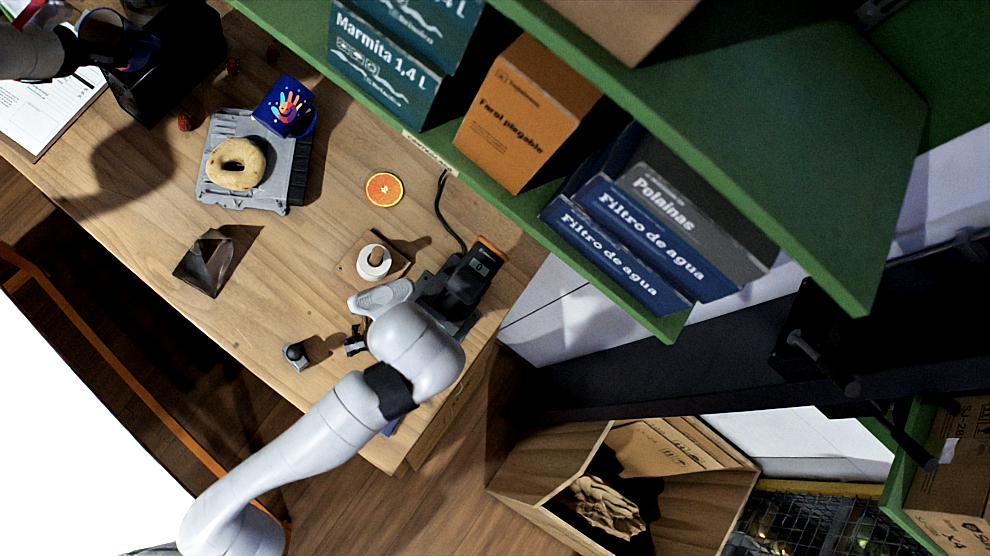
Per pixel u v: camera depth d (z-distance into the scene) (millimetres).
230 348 1057
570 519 1734
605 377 1472
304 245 1144
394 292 786
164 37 988
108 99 1086
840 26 521
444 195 1255
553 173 749
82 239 1769
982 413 788
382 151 1237
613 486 2075
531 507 1586
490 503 1974
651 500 1979
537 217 727
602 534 1679
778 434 1414
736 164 428
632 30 384
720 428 1596
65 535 990
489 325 1217
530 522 1997
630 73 418
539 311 1680
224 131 1123
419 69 600
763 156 439
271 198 1106
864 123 493
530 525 1995
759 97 454
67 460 1024
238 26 1207
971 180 594
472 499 1960
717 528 1577
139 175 1074
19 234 1706
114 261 1788
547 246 735
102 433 1057
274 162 1121
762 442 1507
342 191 1192
